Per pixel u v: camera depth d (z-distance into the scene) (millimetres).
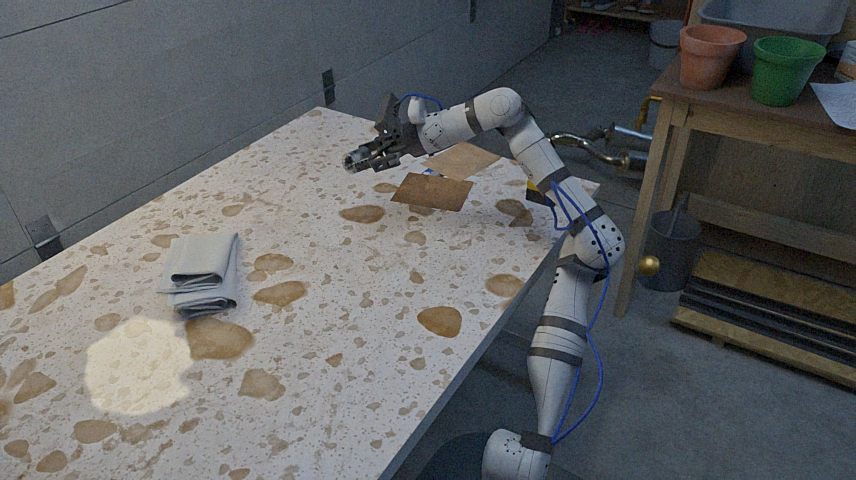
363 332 1096
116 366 1044
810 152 1576
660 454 1747
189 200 1455
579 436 1800
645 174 1848
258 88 2224
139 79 1817
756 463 1719
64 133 1679
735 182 2301
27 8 1508
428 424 1006
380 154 1238
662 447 1765
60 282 1224
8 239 1641
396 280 1207
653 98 2343
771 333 2007
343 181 1509
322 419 949
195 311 1142
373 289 1187
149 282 1218
